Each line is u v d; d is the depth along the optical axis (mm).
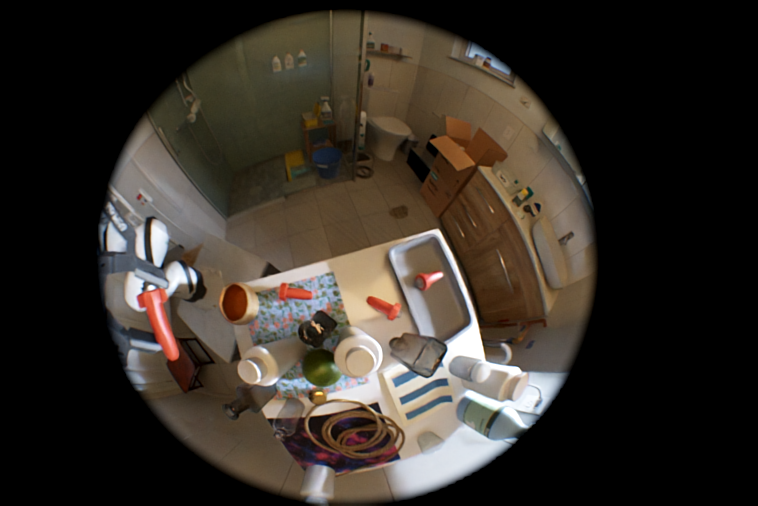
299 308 318
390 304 304
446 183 1114
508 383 128
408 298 304
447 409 230
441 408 233
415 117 1432
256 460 177
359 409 242
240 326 298
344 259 359
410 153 1538
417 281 316
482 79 375
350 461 173
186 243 971
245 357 143
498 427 77
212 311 478
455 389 250
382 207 1440
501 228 715
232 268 542
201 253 559
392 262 329
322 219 1379
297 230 1339
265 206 1426
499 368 177
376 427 215
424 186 1406
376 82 1069
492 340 619
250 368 121
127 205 277
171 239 777
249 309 263
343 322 311
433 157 1468
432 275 321
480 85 445
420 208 1456
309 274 345
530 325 443
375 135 1435
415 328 309
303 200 1451
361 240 1319
